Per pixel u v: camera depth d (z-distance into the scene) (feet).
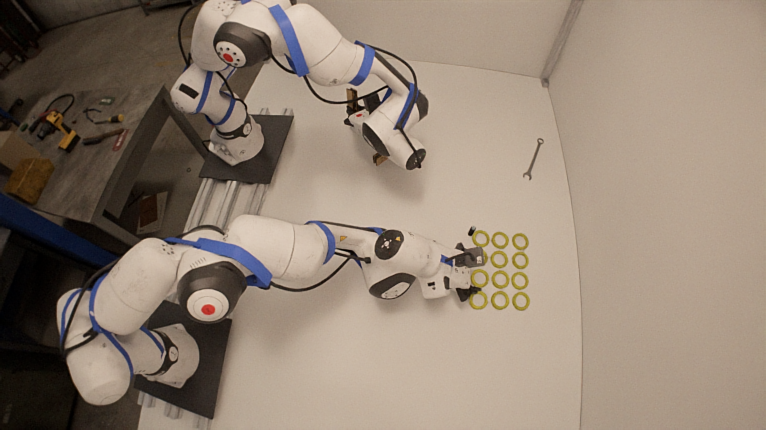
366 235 2.486
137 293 1.400
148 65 9.329
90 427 4.228
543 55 3.899
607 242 2.511
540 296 2.860
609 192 2.558
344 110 3.944
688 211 1.558
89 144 3.885
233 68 2.597
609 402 1.974
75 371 1.251
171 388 2.310
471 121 3.846
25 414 3.226
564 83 3.609
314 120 3.878
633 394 1.734
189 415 2.329
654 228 1.890
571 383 2.454
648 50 1.943
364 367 2.609
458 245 2.827
